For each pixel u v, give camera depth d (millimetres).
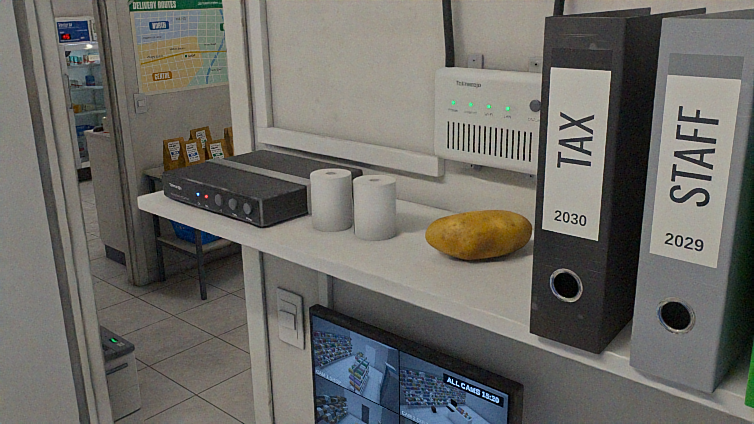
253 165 1225
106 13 4048
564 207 662
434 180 1129
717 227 573
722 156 558
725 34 537
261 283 1493
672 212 596
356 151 1204
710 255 582
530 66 963
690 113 567
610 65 603
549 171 663
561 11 894
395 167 1153
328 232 1029
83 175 7056
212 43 4616
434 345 1213
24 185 2104
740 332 655
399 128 1152
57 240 2253
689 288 601
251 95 1386
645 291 629
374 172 1213
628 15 773
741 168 552
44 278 2201
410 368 1159
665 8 835
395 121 1154
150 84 4340
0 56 1989
